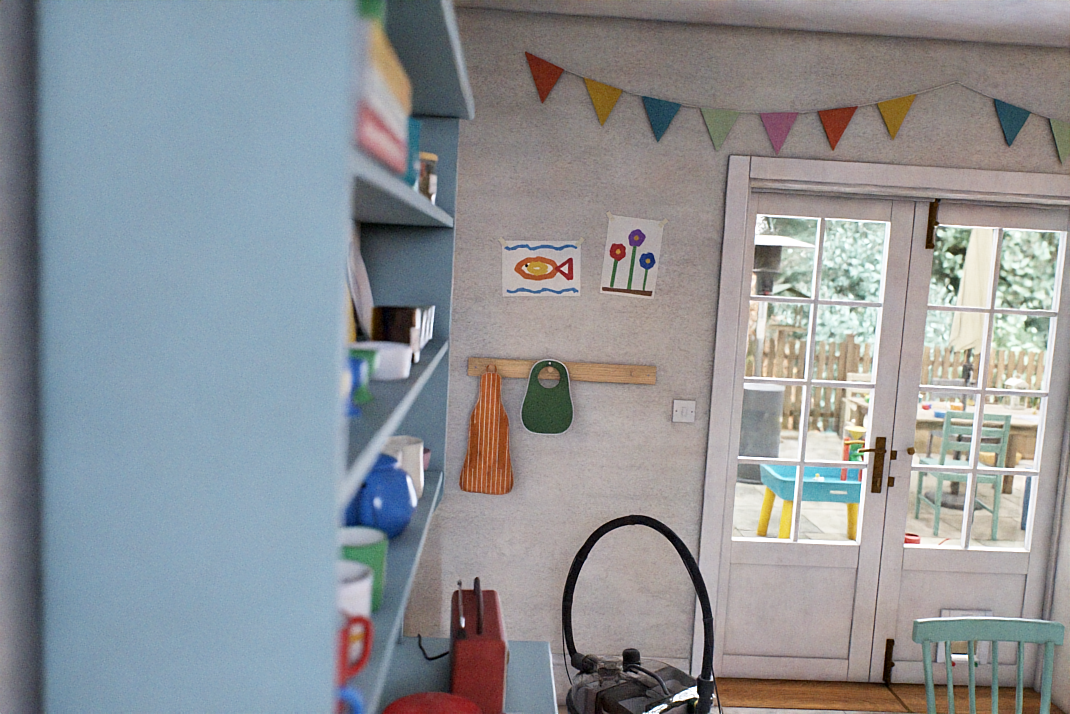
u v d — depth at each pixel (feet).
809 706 11.648
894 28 10.339
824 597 12.268
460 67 4.469
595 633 11.366
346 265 2.045
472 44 10.499
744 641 12.294
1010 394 12.031
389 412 3.254
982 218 11.730
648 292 10.903
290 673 2.116
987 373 11.985
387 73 2.373
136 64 1.949
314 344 2.032
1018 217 11.747
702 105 10.682
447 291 6.143
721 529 11.215
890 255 11.735
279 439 2.053
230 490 2.061
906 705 11.819
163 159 1.973
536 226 10.765
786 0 9.495
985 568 12.273
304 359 2.035
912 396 11.959
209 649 2.102
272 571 2.087
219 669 2.108
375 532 3.885
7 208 1.989
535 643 6.547
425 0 3.284
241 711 2.122
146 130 1.965
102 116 1.958
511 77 10.559
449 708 4.904
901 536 12.172
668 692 9.256
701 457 11.164
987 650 12.385
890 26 10.265
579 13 10.412
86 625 2.084
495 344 10.905
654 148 10.716
